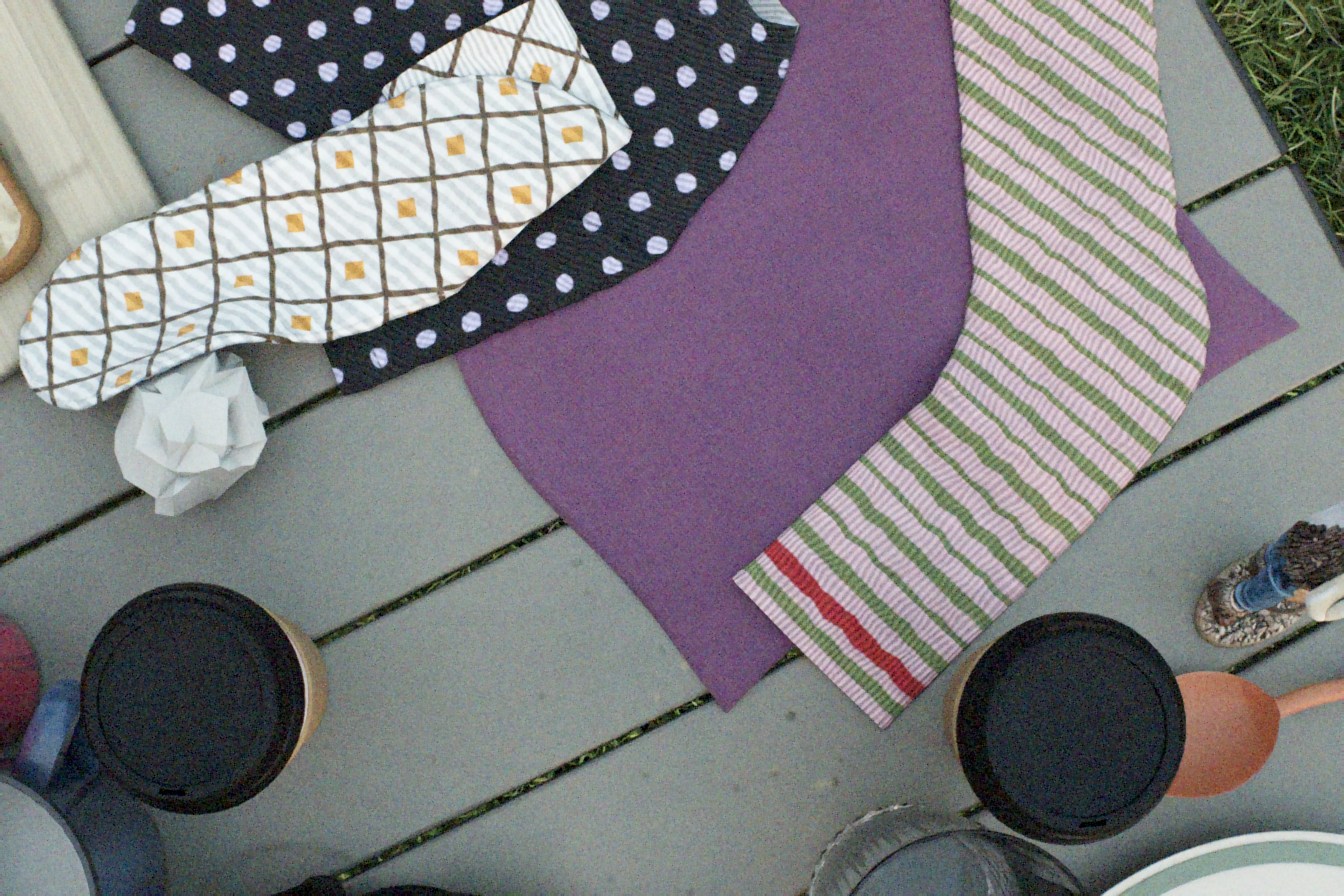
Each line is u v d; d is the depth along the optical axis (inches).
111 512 22.93
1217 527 22.89
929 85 23.50
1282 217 23.34
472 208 22.66
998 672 18.58
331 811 22.50
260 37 23.29
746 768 22.57
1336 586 19.16
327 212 22.95
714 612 22.74
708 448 22.96
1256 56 51.96
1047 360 22.97
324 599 22.79
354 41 23.33
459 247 22.69
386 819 22.49
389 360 22.94
